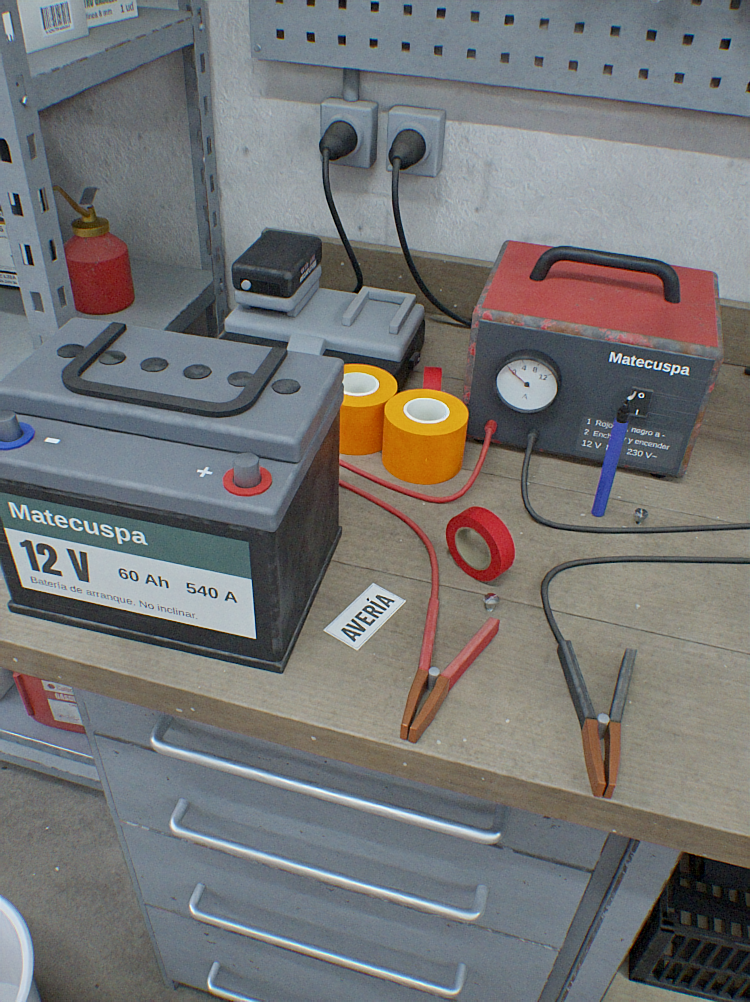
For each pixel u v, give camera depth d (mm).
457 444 852
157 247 1260
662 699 668
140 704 686
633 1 870
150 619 671
